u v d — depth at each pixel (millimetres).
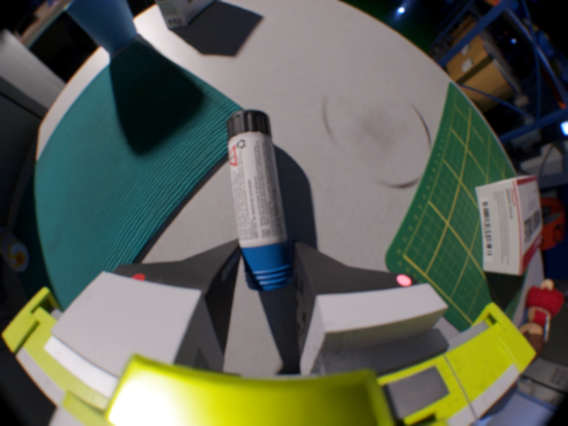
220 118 114
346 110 125
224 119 114
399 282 51
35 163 93
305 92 123
